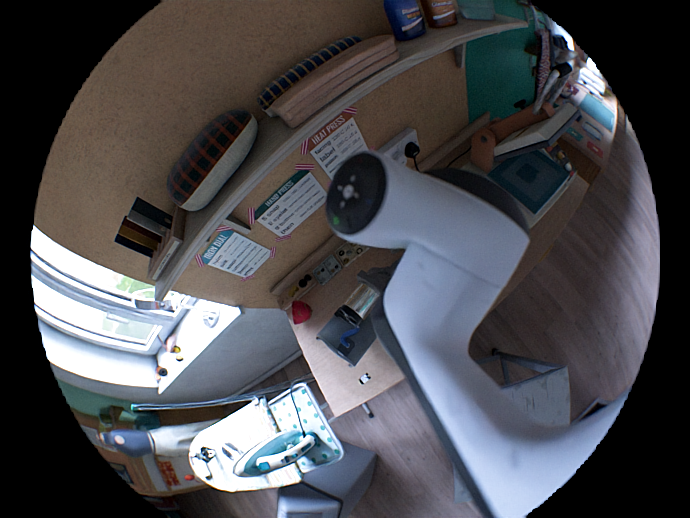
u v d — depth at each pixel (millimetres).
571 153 623
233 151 255
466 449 64
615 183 783
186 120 282
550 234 459
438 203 126
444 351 135
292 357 1577
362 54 210
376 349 588
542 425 57
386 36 211
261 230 581
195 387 1144
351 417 1269
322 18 248
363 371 578
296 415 600
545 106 259
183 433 906
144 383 808
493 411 76
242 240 565
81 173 177
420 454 967
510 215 111
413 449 1003
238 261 611
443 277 136
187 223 328
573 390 653
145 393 852
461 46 362
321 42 292
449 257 132
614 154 781
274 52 272
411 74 429
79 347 480
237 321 766
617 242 729
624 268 644
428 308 143
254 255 631
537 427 56
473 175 134
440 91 507
